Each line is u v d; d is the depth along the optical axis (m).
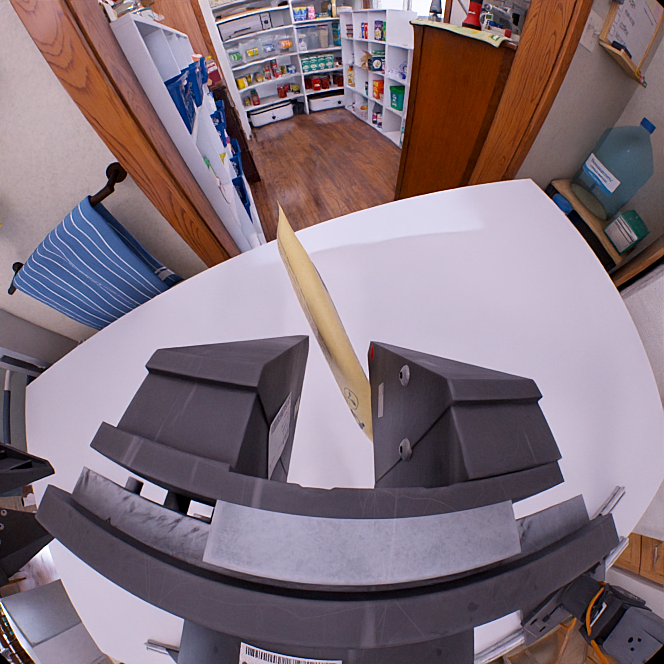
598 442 0.198
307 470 0.250
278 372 0.054
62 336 0.447
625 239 0.417
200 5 0.567
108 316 0.427
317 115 2.072
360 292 0.324
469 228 0.350
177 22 0.625
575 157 0.508
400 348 0.097
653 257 0.237
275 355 0.052
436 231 0.352
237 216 0.654
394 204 0.380
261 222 1.458
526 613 0.100
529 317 0.286
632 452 0.167
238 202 0.834
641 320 0.263
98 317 0.405
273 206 1.505
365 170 1.575
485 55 0.326
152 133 0.236
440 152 0.810
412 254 0.339
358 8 0.990
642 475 0.140
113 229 0.291
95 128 0.155
